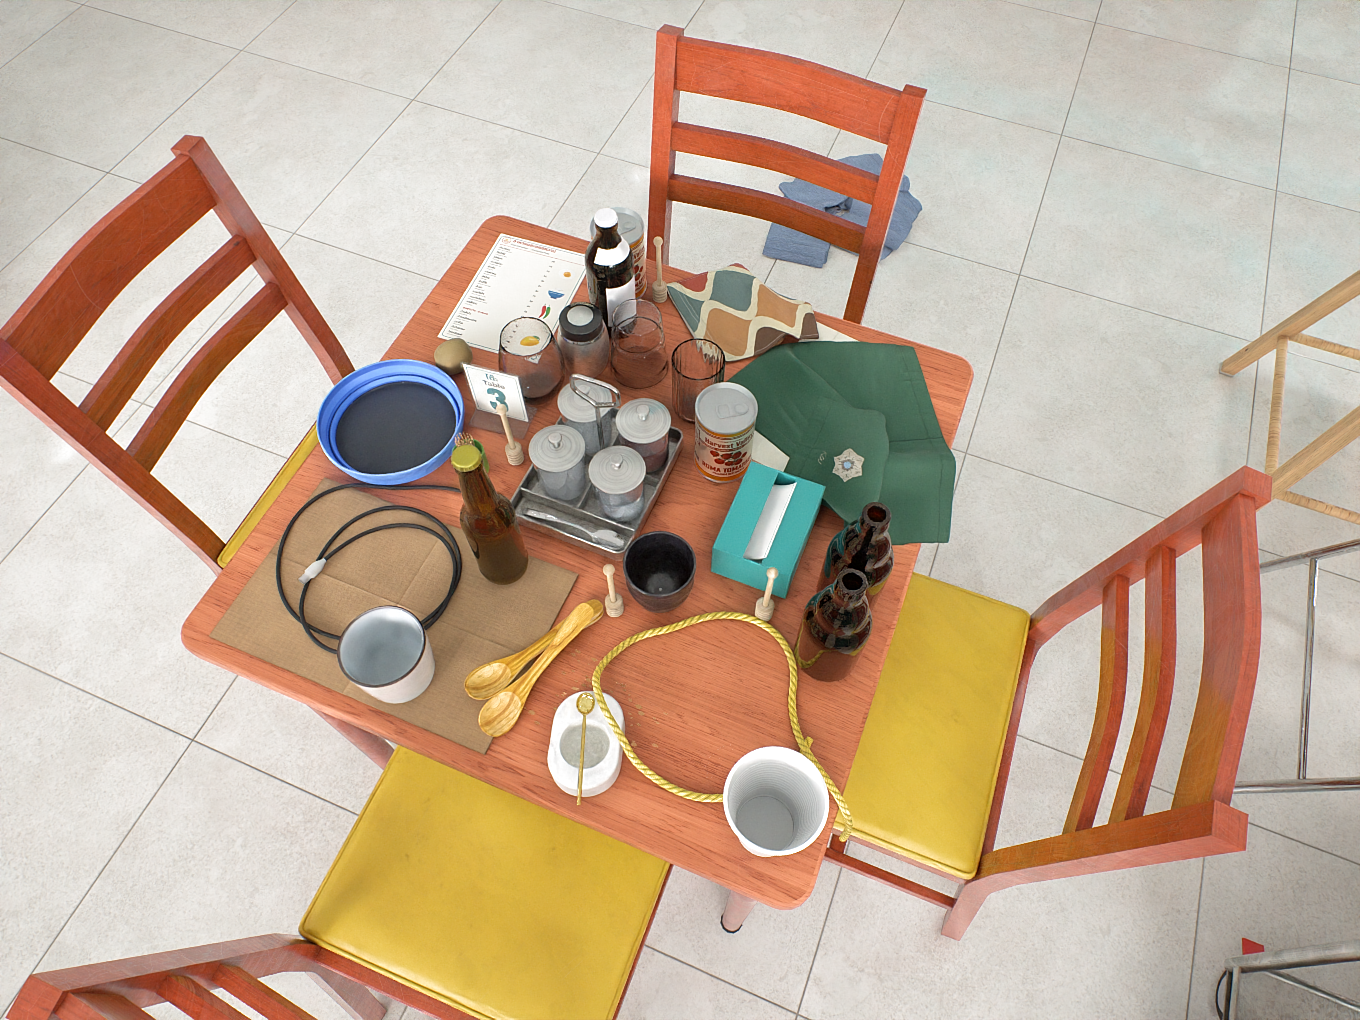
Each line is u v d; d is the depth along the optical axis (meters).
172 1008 1.480
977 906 1.293
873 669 1.006
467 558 1.063
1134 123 2.662
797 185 2.473
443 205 2.440
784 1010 1.493
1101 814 1.661
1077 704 1.766
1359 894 1.599
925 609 1.361
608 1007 1.098
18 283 2.273
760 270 2.338
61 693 1.743
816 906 1.574
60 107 2.618
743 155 1.460
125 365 1.196
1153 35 2.885
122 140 2.551
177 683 1.757
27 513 1.941
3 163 2.495
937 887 1.593
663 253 1.631
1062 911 1.577
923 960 1.534
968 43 2.847
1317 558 1.734
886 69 2.773
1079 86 2.747
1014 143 2.608
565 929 1.132
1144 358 2.210
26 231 2.365
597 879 1.163
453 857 1.182
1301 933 1.565
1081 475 2.035
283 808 1.642
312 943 1.127
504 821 1.201
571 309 1.141
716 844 0.910
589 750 0.947
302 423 2.071
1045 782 1.689
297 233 2.377
